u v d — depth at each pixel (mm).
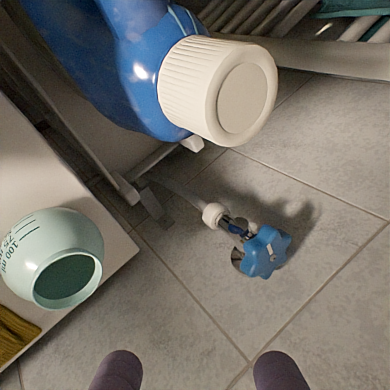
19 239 246
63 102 384
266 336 317
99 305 418
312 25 677
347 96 498
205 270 390
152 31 193
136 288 413
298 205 401
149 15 190
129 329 379
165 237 450
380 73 415
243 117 179
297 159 452
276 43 528
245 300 347
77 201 307
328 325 304
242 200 441
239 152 511
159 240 451
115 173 448
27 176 273
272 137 502
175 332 355
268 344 313
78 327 409
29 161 269
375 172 392
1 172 262
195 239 427
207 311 357
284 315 323
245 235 332
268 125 525
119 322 390
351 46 441
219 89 162
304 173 431
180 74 175
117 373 93
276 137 499
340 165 418
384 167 392
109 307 410
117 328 386
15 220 283
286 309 326
